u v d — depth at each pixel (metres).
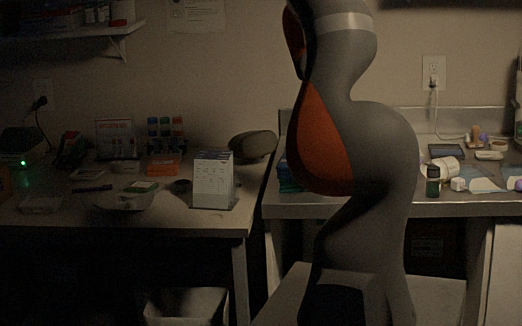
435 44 2.364
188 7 2.420
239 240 1.929
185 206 2.045
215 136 2.569
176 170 2.293
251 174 2.274
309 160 1.199
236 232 1.888
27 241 2.022
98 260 2.603
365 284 1.225
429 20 2.338
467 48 2.353
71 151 2.408
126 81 2.538
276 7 2.388
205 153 2.030
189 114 2.553
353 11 1.253
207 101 2.529
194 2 2.412
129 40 2.485
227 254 2.724
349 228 1.268
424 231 2.323
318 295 1.240
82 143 2.533
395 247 1.269
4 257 2.755
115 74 2.534
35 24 2.311
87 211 2.042
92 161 2.489
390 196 1.233
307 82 1.246
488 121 2.414
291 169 1.238
